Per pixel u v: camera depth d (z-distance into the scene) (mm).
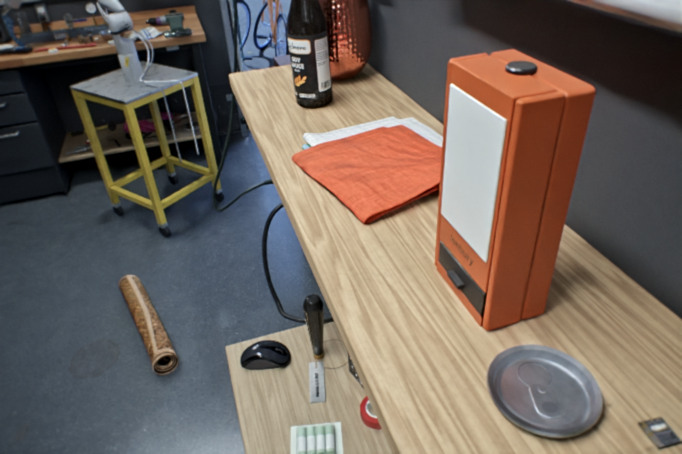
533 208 275
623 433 261
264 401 929
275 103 653
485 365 301
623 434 261
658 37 297
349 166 472
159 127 3191
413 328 327
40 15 3247
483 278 307
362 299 352
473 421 271
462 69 279
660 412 270
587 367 296
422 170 460
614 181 353
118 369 2166
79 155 3367
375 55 731
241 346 1040
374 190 441
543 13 384
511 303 313
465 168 297
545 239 291
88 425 1951
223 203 3206
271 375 976
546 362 297
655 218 327
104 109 3704
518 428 267
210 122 3409
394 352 312
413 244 399
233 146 3862
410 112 608
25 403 2048
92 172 3637
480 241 298
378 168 469
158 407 2001
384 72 712
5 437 1927
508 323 322
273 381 965
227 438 1876
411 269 375
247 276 2618
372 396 295
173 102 3826
